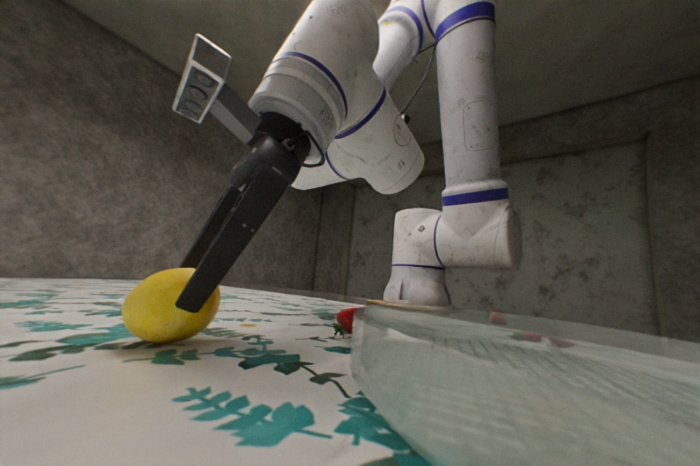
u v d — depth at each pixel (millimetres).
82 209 1729
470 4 664
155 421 123
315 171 484
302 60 299
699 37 1641
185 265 279
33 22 1654
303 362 206
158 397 143
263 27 1667
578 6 1461
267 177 245
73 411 131
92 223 1758
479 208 691
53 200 1649
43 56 1664
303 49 304
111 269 1819
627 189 2020
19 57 1606
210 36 1779
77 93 1743
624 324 1915
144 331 216
